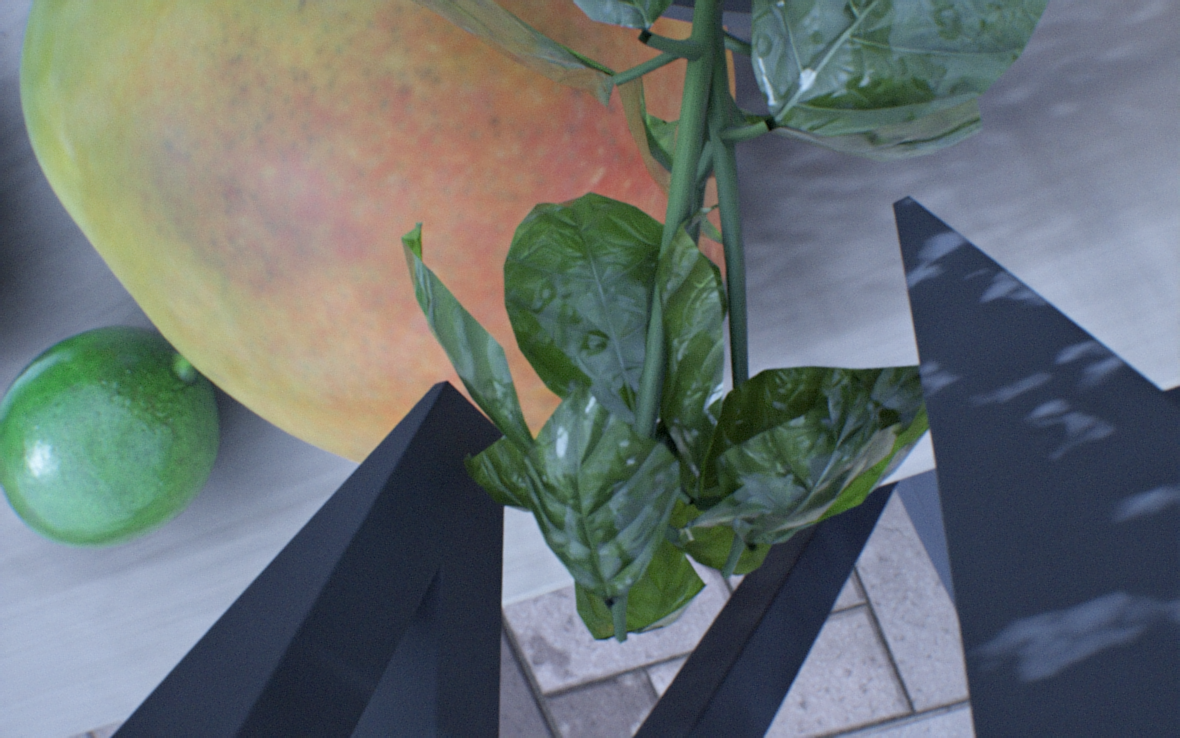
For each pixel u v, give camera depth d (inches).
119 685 17.91
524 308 5.38
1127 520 3.13
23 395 14.73
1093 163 12.55
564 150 9.84
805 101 5.08
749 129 5.20
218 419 15.45
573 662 55.21
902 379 4.85
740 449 4.61
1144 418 3.37
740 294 5.31
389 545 5.19
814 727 52.51
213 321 10.79
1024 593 3.13
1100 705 2.76
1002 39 4.98
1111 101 12.33
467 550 5.58
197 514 16.78
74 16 10.75
